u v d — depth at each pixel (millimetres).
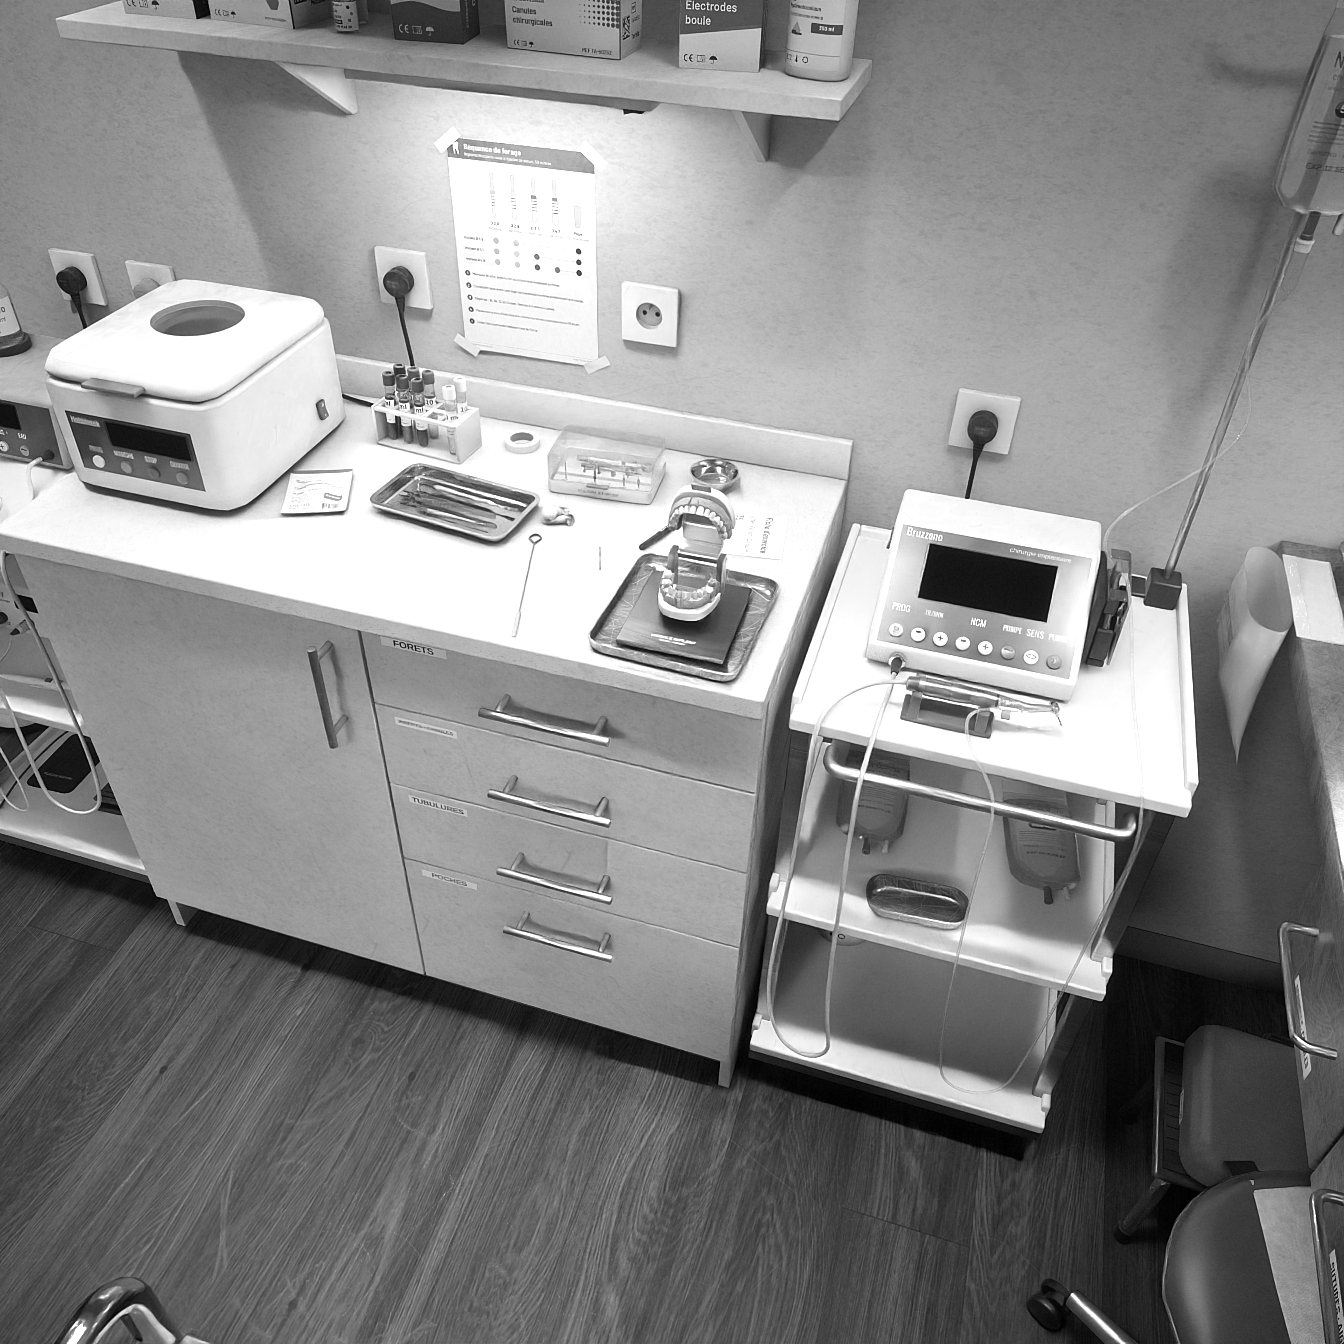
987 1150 1805
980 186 1372
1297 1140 1541
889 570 1426
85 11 1424
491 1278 1641
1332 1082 1008
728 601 1400
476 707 1461
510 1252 1669
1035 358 1478
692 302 1572
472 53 1300
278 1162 1764
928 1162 1787
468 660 1412
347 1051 1912
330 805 1690
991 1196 1749
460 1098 1852
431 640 1381
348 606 1397
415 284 1673
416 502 1580
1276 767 1749
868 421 1602
